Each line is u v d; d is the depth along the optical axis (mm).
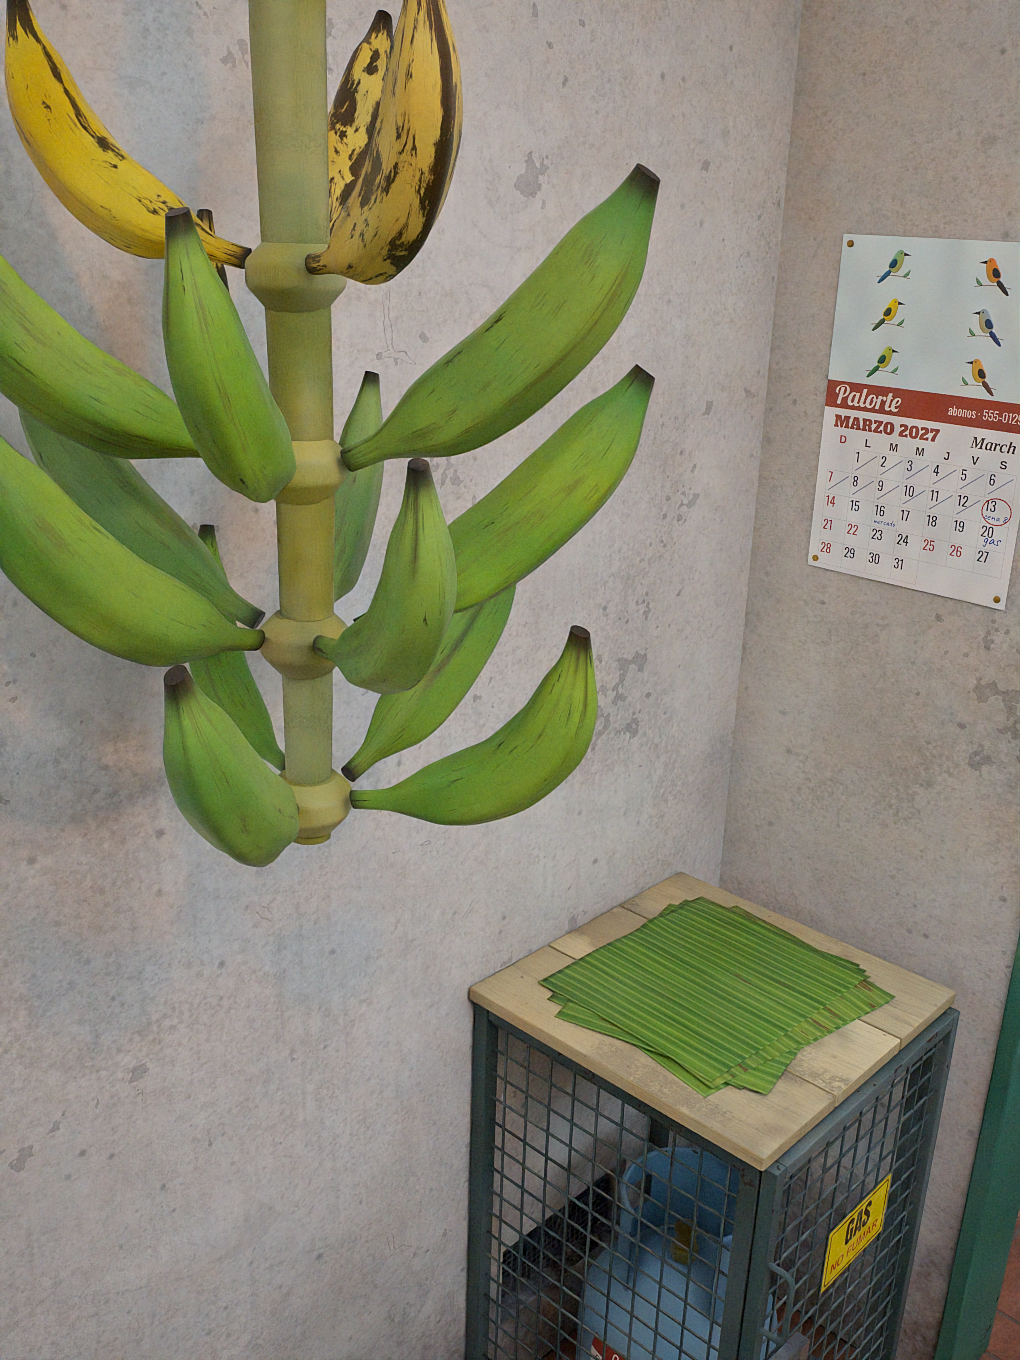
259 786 791
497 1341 1915
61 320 824
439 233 1351
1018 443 1634
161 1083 1379
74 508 779
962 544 1717
